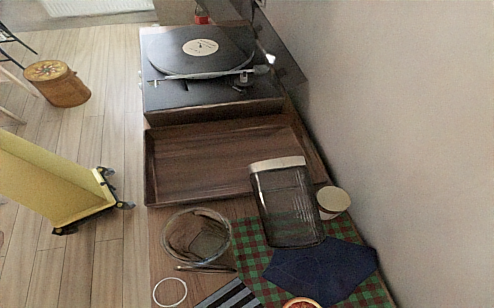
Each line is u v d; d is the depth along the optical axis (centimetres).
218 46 73.3
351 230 54.7
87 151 168.5
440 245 35.7
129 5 234.3
